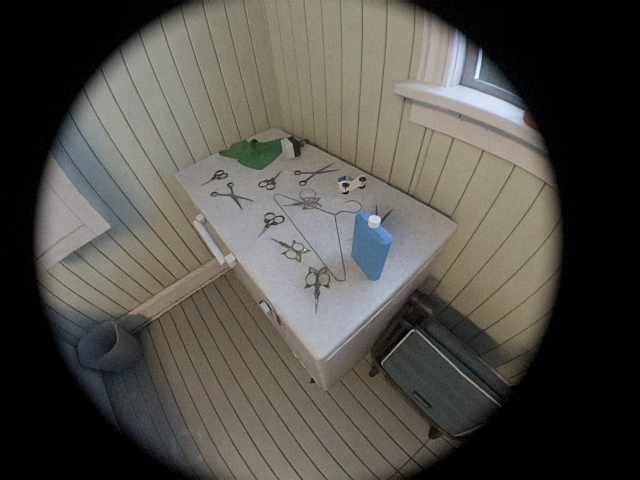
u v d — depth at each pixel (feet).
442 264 2.906
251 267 1.976
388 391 3.489
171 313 4.818
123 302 4.122
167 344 4.380
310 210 2.347
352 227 2.137
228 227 2.323
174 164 3.370
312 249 2.021
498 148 1.633
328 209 2.326
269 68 3.378
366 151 2.917
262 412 3.499
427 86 1.732
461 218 2.336
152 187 3.348
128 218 3.362
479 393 1.846
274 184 2.668
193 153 3.455
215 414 3.524
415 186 2.609
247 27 2.819
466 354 2.068
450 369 2.077
